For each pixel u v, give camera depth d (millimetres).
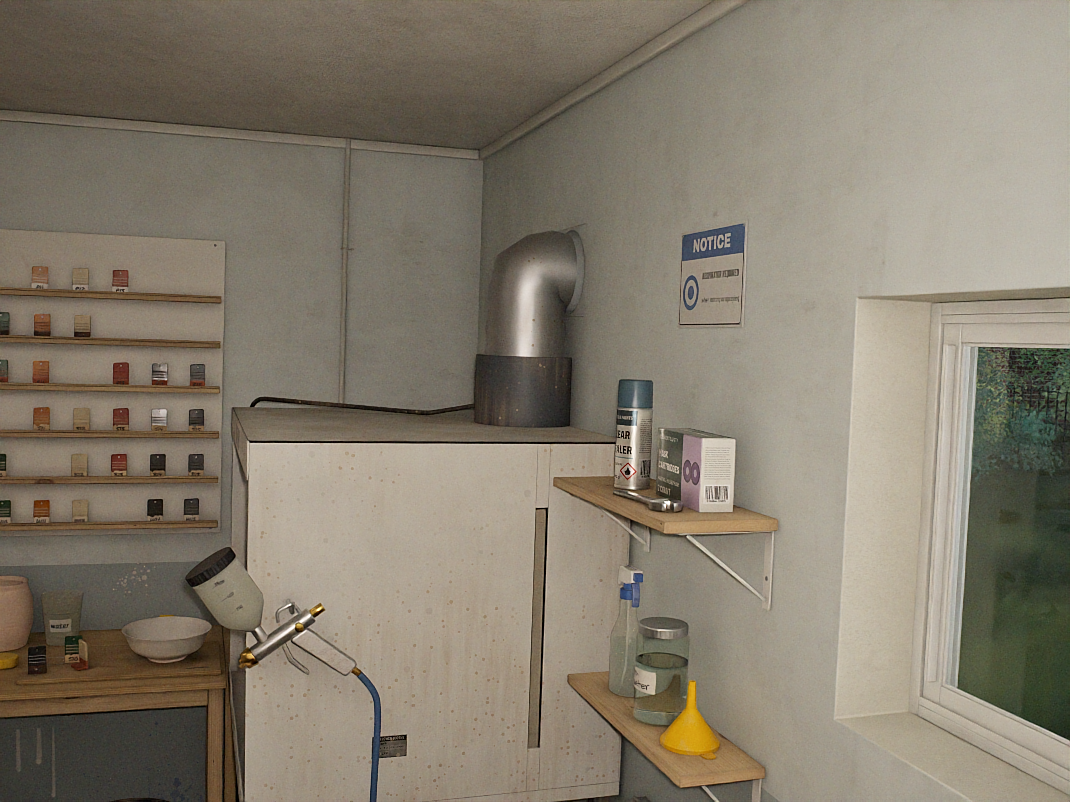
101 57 2357
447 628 2073
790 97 1626
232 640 2840
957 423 1448
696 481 1685
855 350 1460
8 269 2973
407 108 2801
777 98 1663
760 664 1687
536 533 2124
